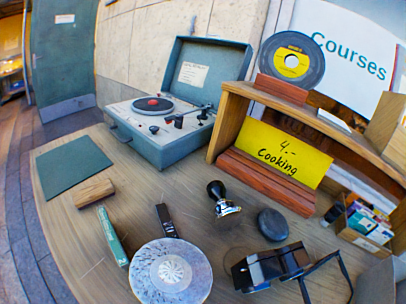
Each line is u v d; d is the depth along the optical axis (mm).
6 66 1575
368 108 599
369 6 1250
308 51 276
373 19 1417
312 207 323
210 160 449
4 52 1296
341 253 239
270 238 267
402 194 741
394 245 175
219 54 565
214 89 611
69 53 1479
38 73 1202
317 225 318
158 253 150
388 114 184
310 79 292
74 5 1075
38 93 1332
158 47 1080
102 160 376
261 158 467
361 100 616
